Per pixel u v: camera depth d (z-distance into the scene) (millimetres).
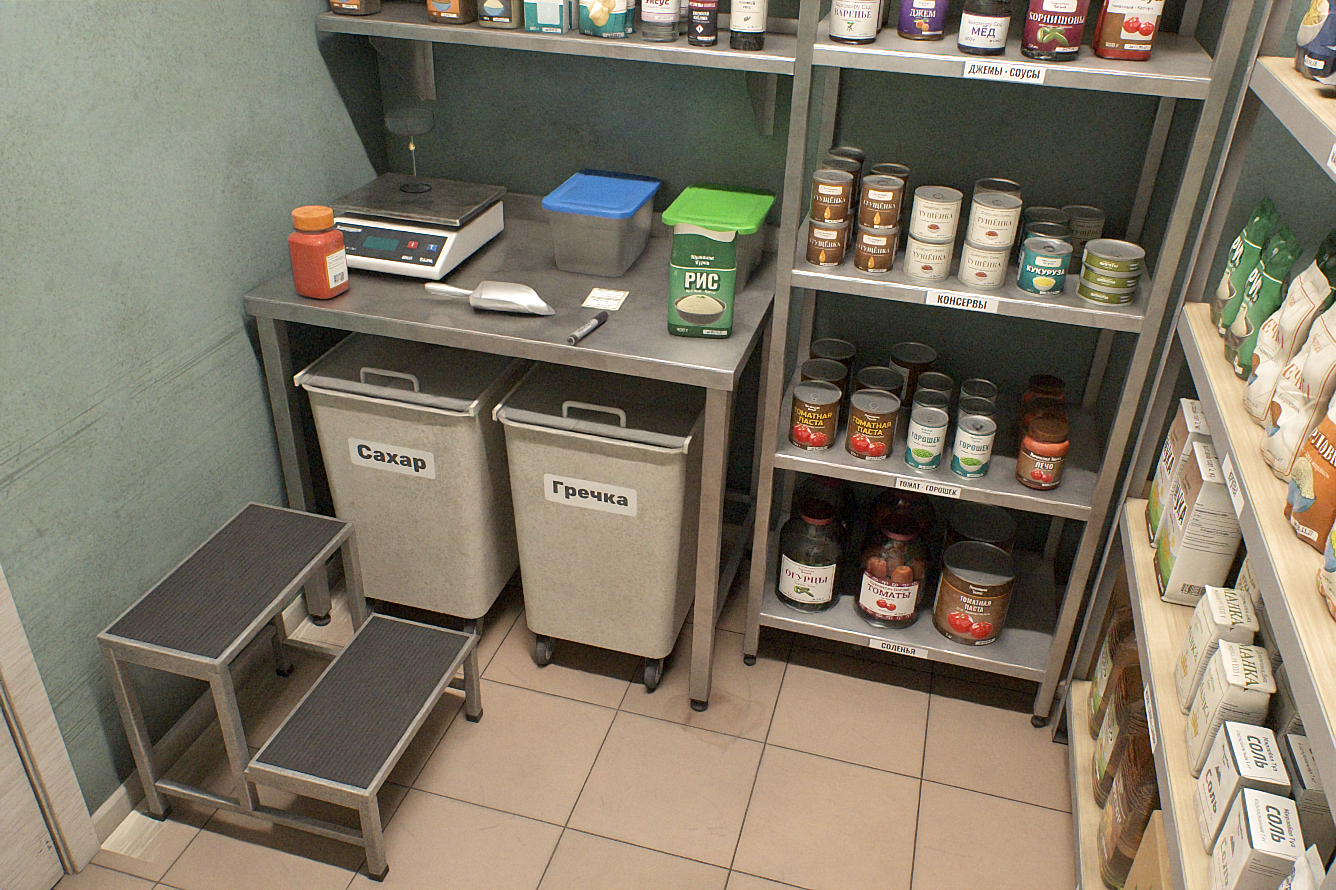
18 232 1609
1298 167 2089
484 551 2357
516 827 2071
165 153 1878
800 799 2155
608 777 2186
